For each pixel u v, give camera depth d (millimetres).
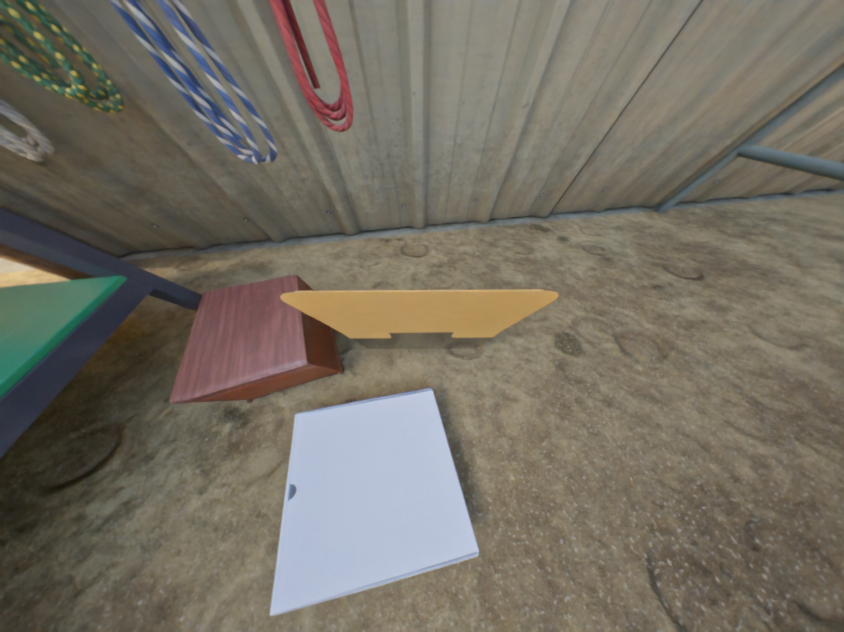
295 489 292
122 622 256
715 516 312
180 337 526
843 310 568
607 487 335
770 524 307
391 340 411
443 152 606
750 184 953
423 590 270
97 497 331
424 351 495
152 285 410
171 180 563
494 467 352
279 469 352
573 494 329
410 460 303
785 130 725
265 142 518
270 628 253
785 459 357
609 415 403
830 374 452
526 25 412
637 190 877
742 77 555
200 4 336
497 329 332
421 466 298
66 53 358
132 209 617
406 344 447
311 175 610
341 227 801
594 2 397
